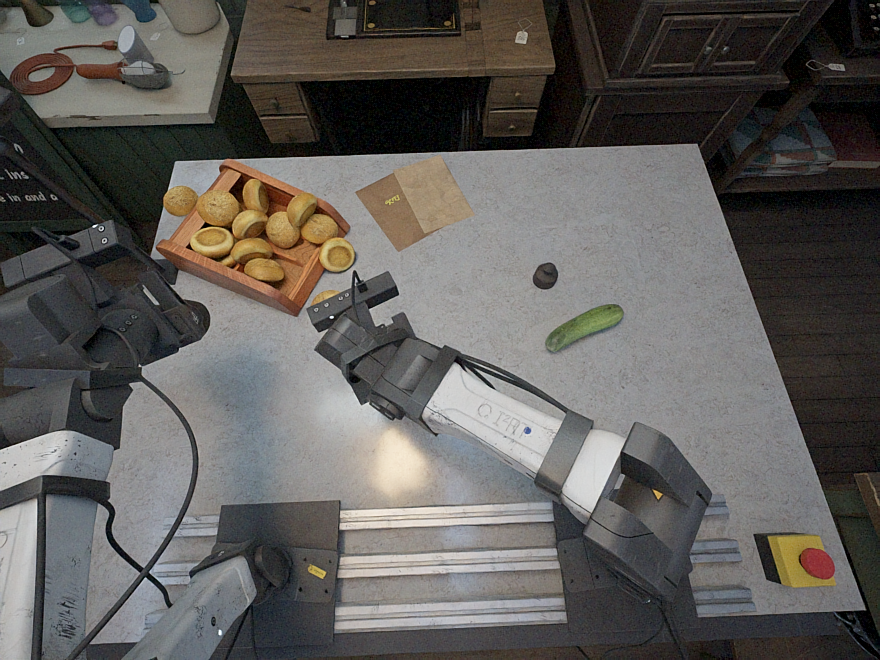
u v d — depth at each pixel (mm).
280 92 1140
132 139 1384
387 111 1775
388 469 719
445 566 636
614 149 990
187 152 1444
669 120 1140
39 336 344
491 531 681
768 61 982
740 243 1742
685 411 753
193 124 1336
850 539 755
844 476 1392
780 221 1783
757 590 647
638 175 960
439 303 839
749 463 719
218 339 812
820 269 1692
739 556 639
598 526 268
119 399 368
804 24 904
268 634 600
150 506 699
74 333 367
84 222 1542
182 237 781
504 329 816
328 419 752
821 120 1656
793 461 719
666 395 765
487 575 657
